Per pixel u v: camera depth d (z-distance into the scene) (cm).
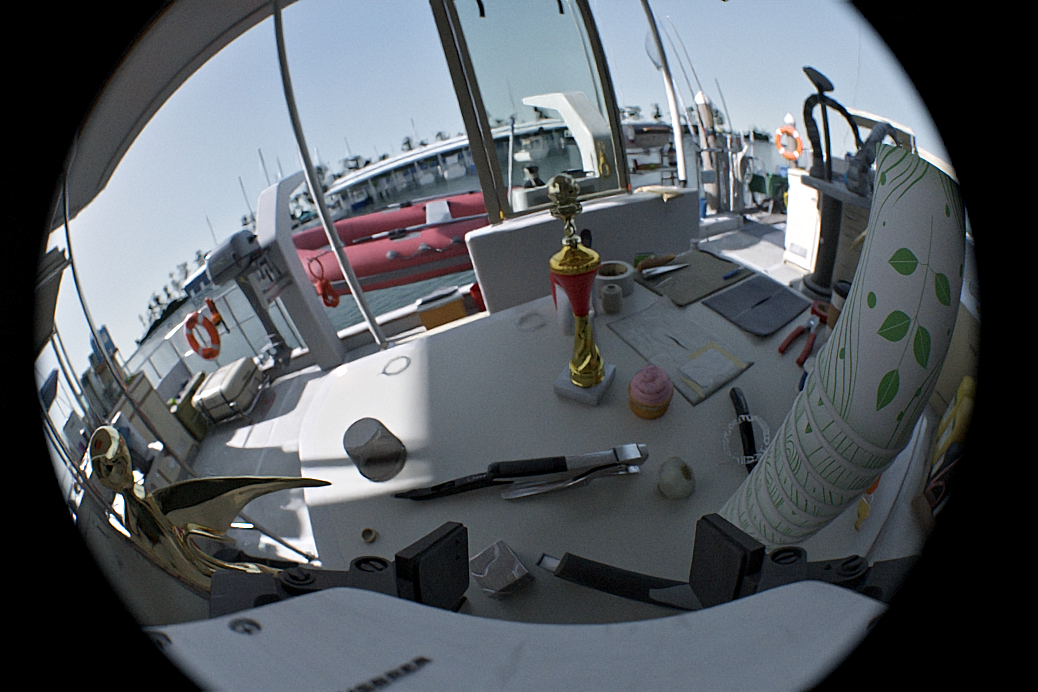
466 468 35.3
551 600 19.5
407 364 58.4
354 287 103.8
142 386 98.0
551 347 52.4
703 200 248.4
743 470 23.9
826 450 6.6
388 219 311.3
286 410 173.8
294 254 172.6
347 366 63.5
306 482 12.9
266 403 186.2
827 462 6.6
